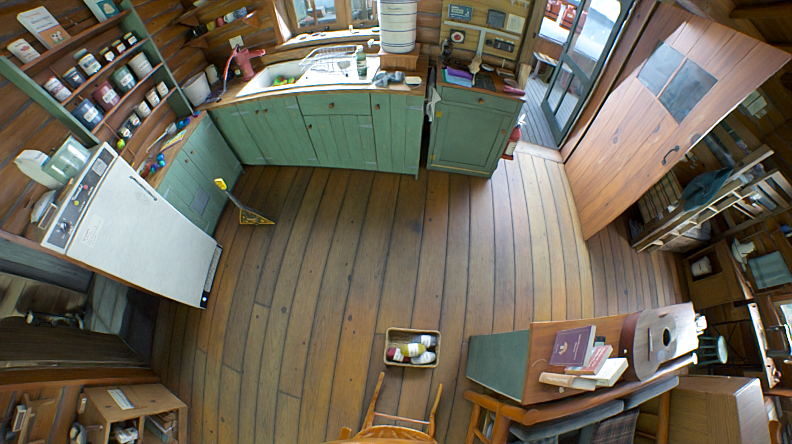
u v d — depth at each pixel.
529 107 2.596
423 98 1.251
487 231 1.781
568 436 0.691
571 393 0.535
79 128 0.375
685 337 0.499
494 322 1.467
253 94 1.303
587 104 1.560
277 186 1.995
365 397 1.246
